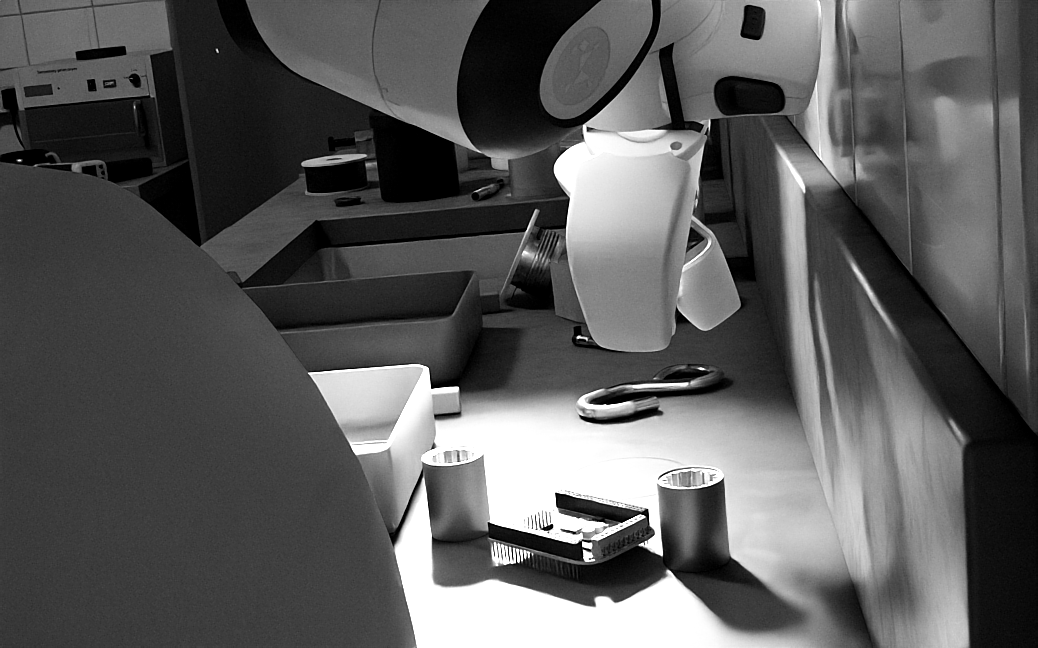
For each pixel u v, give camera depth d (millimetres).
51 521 94
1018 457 395
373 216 1906
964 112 445
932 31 485
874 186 651
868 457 605
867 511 623
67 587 92
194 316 115
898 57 559
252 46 685
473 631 702
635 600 718
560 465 915
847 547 717
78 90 2985
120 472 99
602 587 736
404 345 1100
